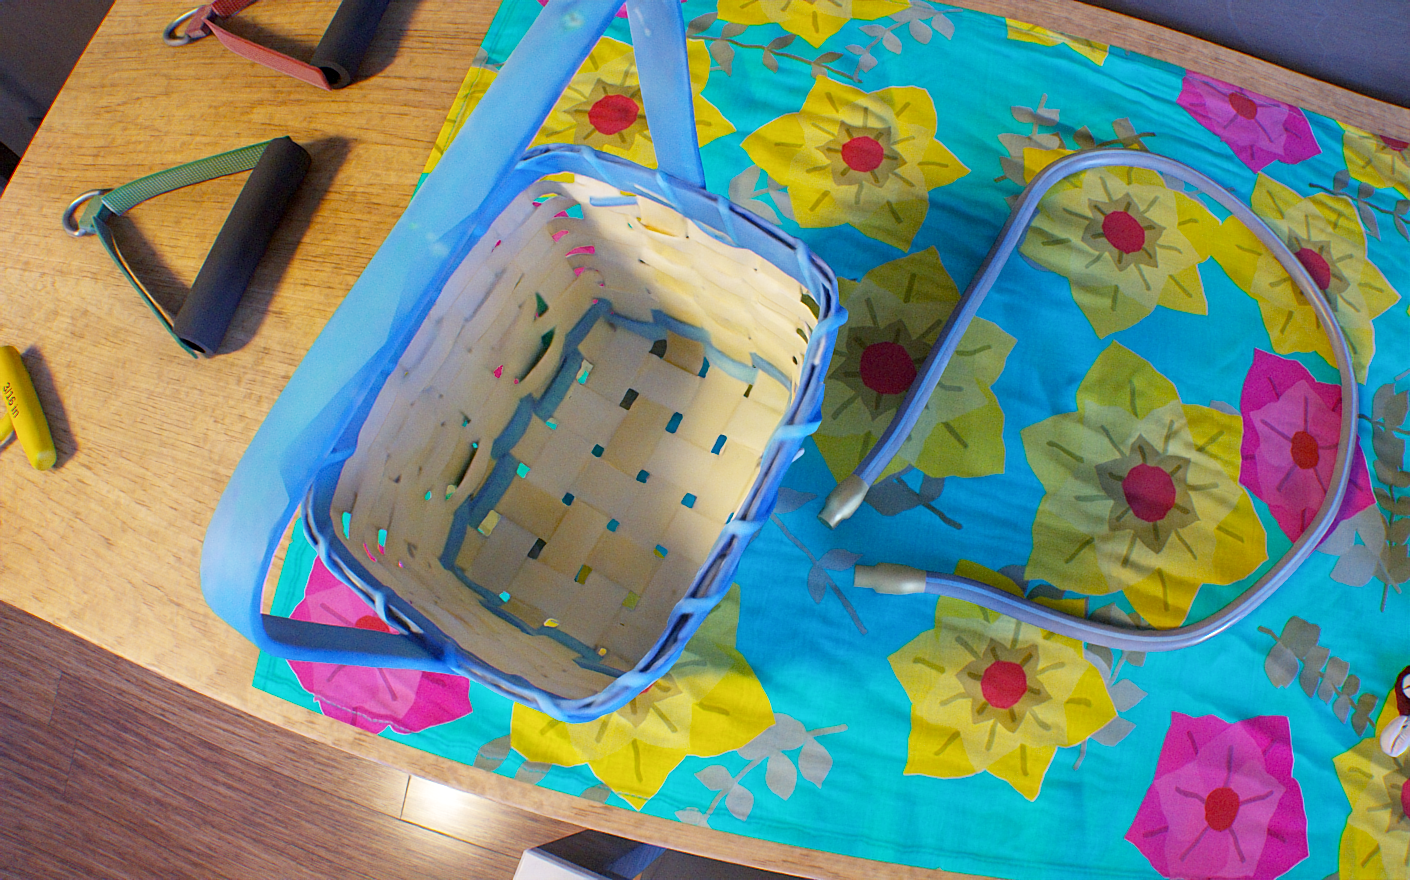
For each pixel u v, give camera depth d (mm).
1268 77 497
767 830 385
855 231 468
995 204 470
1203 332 444
